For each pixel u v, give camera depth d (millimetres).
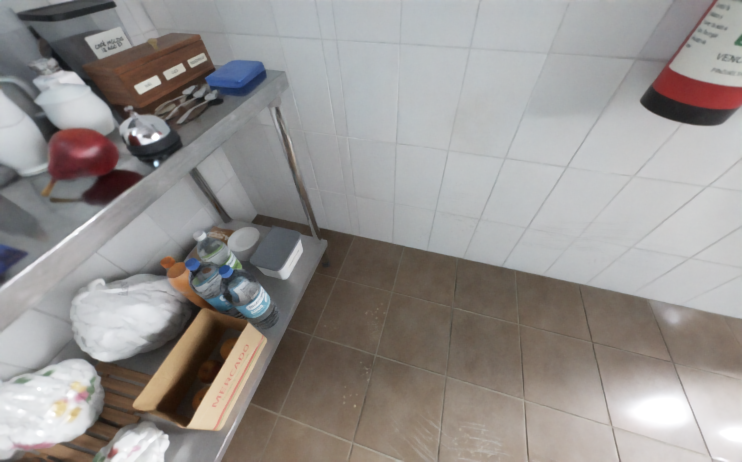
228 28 825
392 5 668
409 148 966
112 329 754
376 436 909
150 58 551
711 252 938
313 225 1091
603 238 1024
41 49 445
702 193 798
